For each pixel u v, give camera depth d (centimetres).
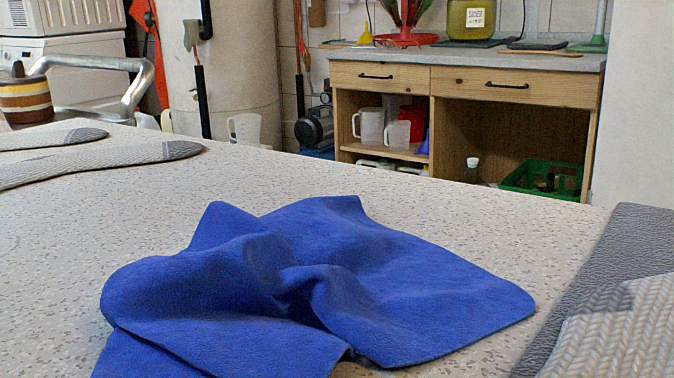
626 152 170.1
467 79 200.8
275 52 294.7
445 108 222.6
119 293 29.4
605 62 179.3
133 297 29.2
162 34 278.3
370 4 272.8
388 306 31.6
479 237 40.9
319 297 29.2
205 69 271.8
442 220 44.0
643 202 171.6
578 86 180.5
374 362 27.9
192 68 272.8
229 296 29.8
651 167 167.4
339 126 243.8
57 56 114.0
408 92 215.8
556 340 27.6
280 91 321.9
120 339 28.6
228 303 30.3
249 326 29.0
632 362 24.4
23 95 99.3
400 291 33.6
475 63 195.4
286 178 54.9
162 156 61.4
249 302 30.5
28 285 36.5
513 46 209.7
